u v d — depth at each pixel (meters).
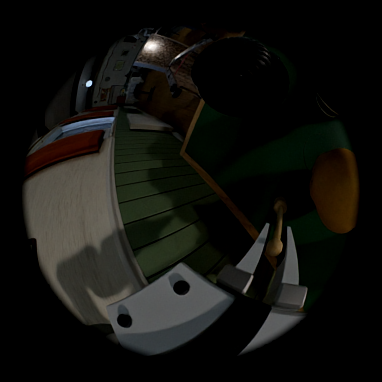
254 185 0.137
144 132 0.947
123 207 0.327
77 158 0.349
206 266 0.291
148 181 0.470
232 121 0.136
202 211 0.470
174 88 0.465
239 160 0.148
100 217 0.260
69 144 0.269
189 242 0.339
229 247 0.378
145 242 0.280
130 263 0.202
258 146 0.117
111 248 0.217
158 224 0.344
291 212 0.094
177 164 0.684
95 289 0.097
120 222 0.278
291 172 0.087
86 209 0.243
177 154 0.800
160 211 0.385
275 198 0.113
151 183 0.469
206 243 0.360
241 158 0.145
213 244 0.366
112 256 0.202
